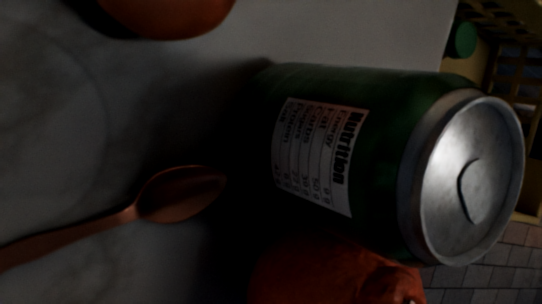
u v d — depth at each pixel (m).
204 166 0.196
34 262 0.165
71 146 0.165
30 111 0.153
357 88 0.151
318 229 0.197
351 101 0.148
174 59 0.183
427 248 0.139
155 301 0.203
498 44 0.881
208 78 0.195
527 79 0.844
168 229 0.199
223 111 0.203
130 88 0.175
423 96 0.136
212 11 0.157
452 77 0.146
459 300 1.809
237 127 0.188
